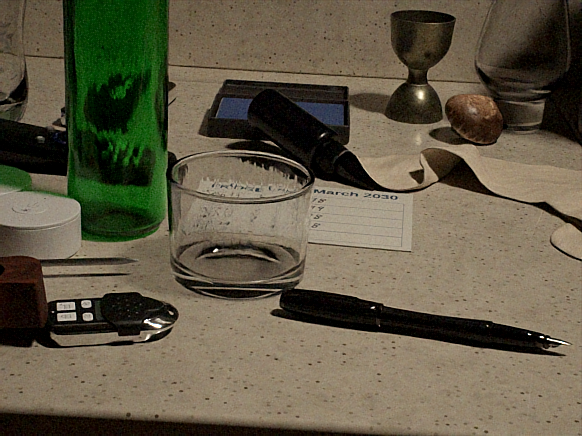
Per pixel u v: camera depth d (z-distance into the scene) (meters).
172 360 0.555
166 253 0.674
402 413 0.520
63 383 0.531
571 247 0.708
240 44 1.072
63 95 0.971
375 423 0.511
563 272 0.678
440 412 0.523
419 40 0.920
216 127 0.882
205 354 0.562
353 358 0.566
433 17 0.961
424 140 0.906
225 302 0.617
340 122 0.892
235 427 0.510
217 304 0.614
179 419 0.511
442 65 1.072
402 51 0.931
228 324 0.593
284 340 0.580
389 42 1.066
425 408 0.526
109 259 0.636
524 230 0.737
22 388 0.525
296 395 0.530
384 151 0.875
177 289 0.629
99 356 0.556
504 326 0.582
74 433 0.514
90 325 0.562
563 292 0.652
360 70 1.077
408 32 0.921
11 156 0.786
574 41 1.060
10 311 0.555
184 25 1.068
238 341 0.576
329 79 1.067
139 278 0.640
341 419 0.513
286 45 1.071
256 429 0.510
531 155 0.883
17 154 0.784
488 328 0.581
